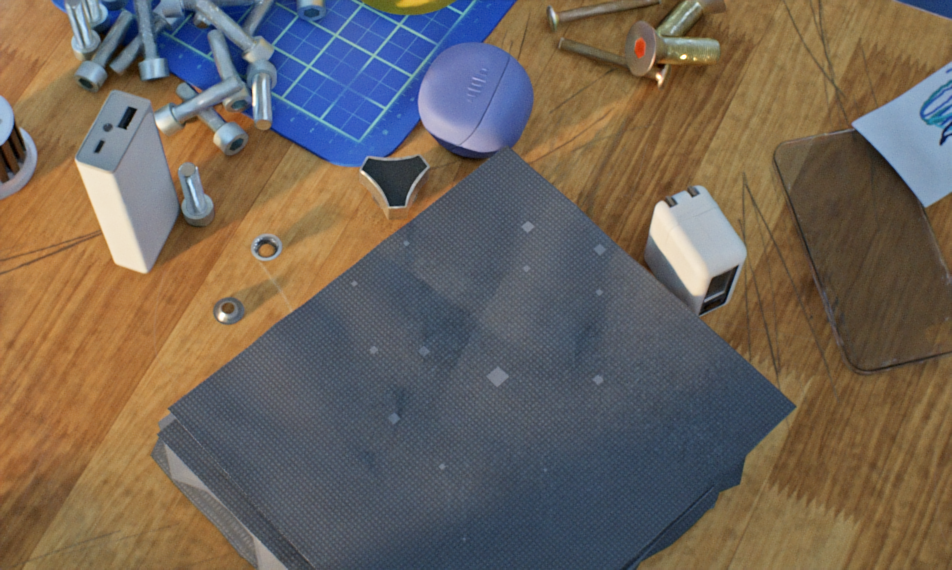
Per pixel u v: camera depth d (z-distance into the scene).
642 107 0.920
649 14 0.951
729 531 0.801
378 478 0.778
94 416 0.830
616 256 0.836
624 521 0.766
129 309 0.860
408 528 0.765
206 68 0.929
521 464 0.780
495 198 0.852
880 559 0.792
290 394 0.798
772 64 0.935
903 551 0.794
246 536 0.781
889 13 0.952
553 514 0.768
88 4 0.919
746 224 0.884
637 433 0.789
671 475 0.778
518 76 0.894
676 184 0.896
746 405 0.795
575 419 0.793
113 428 0.827
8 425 0.828
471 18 0.946
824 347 0.849
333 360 0.807
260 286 0.867
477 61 0.897
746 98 0.923
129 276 0.869
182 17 0.934
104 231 0.838
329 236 0.881
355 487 0.774
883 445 0.822
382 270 0.830
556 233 0.840
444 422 0.792
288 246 0.878
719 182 0.897
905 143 0.901
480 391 0.800
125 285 0.867
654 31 0.897
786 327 0.855
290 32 0.941
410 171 0.878
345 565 0.755
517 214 0.848
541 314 0.818
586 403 0.797
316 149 0.903
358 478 0.777
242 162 0.903
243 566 0.792
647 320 0.818
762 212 0.888
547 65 0.934
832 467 0.816
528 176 0.858
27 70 0.933
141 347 0.849
